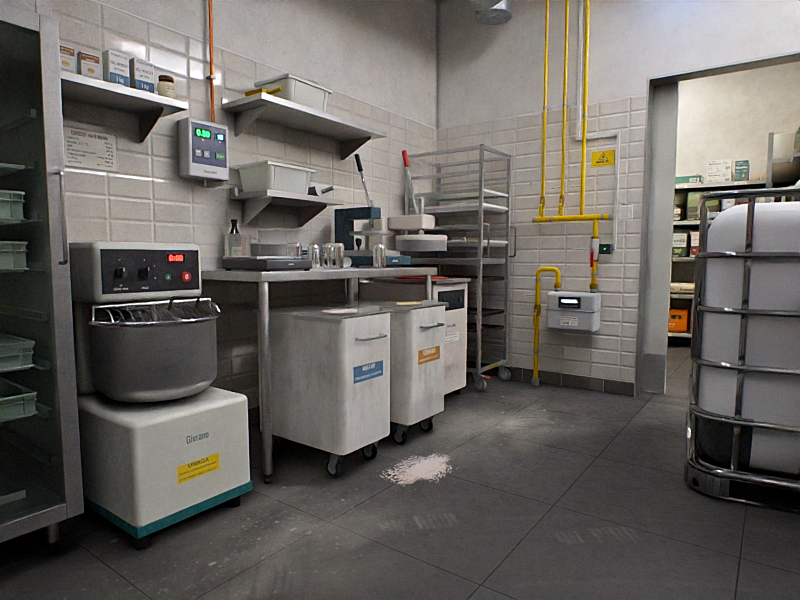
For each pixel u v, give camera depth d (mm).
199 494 1766
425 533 1758
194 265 1965
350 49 3379
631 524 1814
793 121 5093
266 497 2020
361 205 3556
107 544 1676
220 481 1832
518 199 3888
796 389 1863
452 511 1912
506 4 3474
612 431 2799
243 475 1913
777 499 1995
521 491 2077
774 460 1921
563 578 1507
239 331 2800
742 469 2050
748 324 1922
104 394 1738
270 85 2685
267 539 1716
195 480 1751
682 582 1483
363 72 3495
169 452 1668
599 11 3450
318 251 2640
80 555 1612
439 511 1912
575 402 3367
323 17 3168
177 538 1718
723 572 1529
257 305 2888
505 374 3955
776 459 1916
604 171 3509
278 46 2902
